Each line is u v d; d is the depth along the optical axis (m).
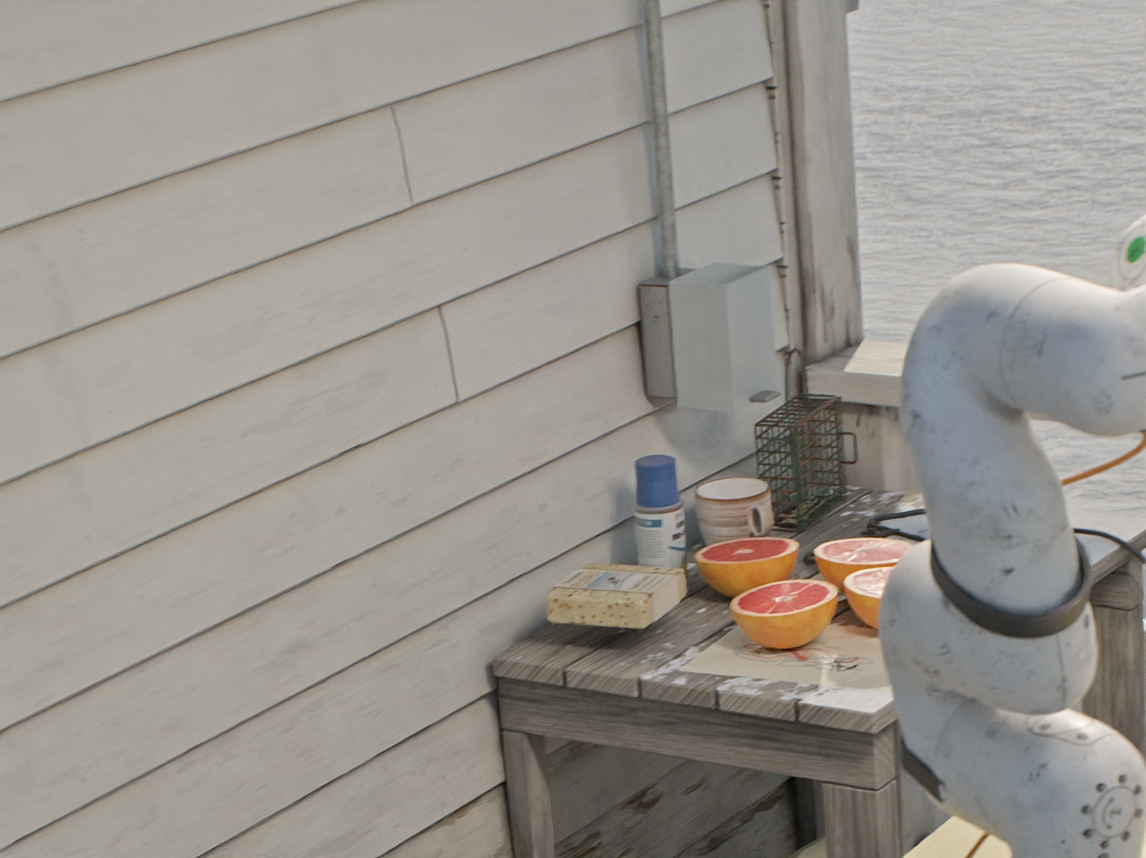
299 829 3.242
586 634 3.475
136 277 2.914
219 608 3.079
